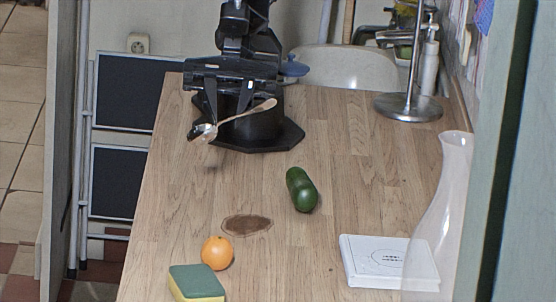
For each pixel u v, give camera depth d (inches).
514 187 28.76
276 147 114.57
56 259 168.16
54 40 152.25
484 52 103.90
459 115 120.99
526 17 28.22
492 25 30.88
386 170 112.98
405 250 98.86
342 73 144.32
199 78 98.37
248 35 100.84
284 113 117.09
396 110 123.00
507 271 28.78
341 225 103.71
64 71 161.68
